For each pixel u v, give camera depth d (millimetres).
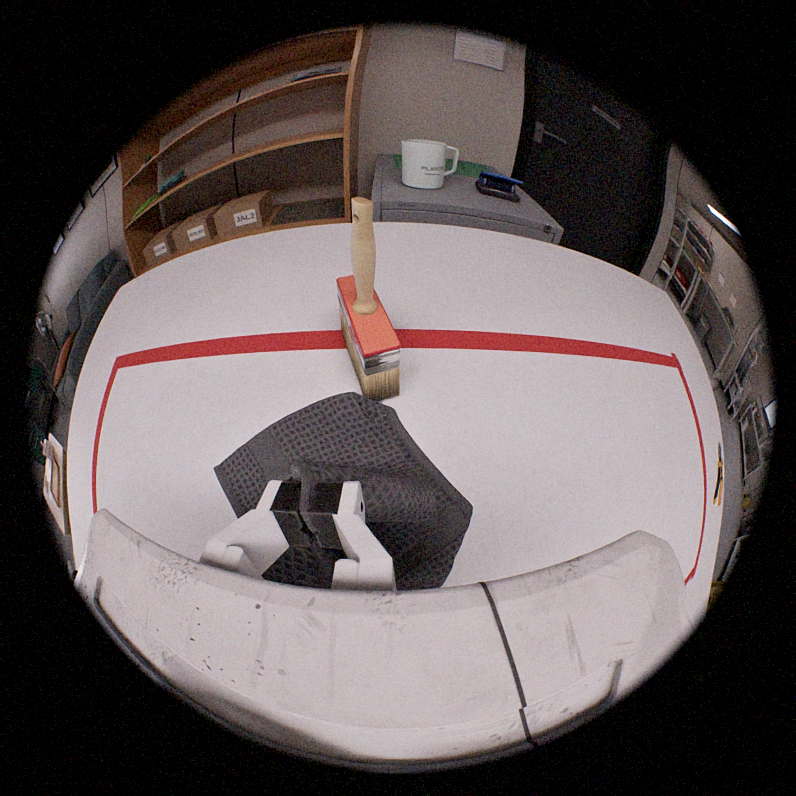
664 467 252
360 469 135
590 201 957
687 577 121
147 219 639
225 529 68
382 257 405
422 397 286
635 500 233
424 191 560
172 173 543
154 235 779
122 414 246
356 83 355
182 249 808
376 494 130
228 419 261
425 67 331
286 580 109
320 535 83
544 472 252
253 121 513
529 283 401
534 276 414
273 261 397
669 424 288
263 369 293
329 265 390
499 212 531
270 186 889
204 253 429
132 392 265
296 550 106
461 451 260
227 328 322
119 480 201
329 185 945
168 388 273
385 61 279
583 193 926
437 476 245
